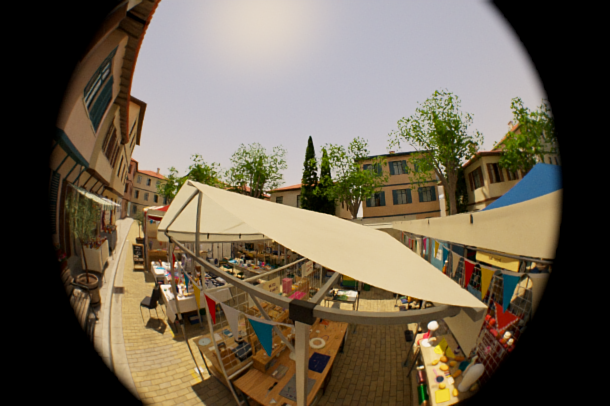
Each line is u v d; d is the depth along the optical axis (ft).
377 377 2.718
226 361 2.263
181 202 3.132
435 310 0.685
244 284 1.669
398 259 1.658
